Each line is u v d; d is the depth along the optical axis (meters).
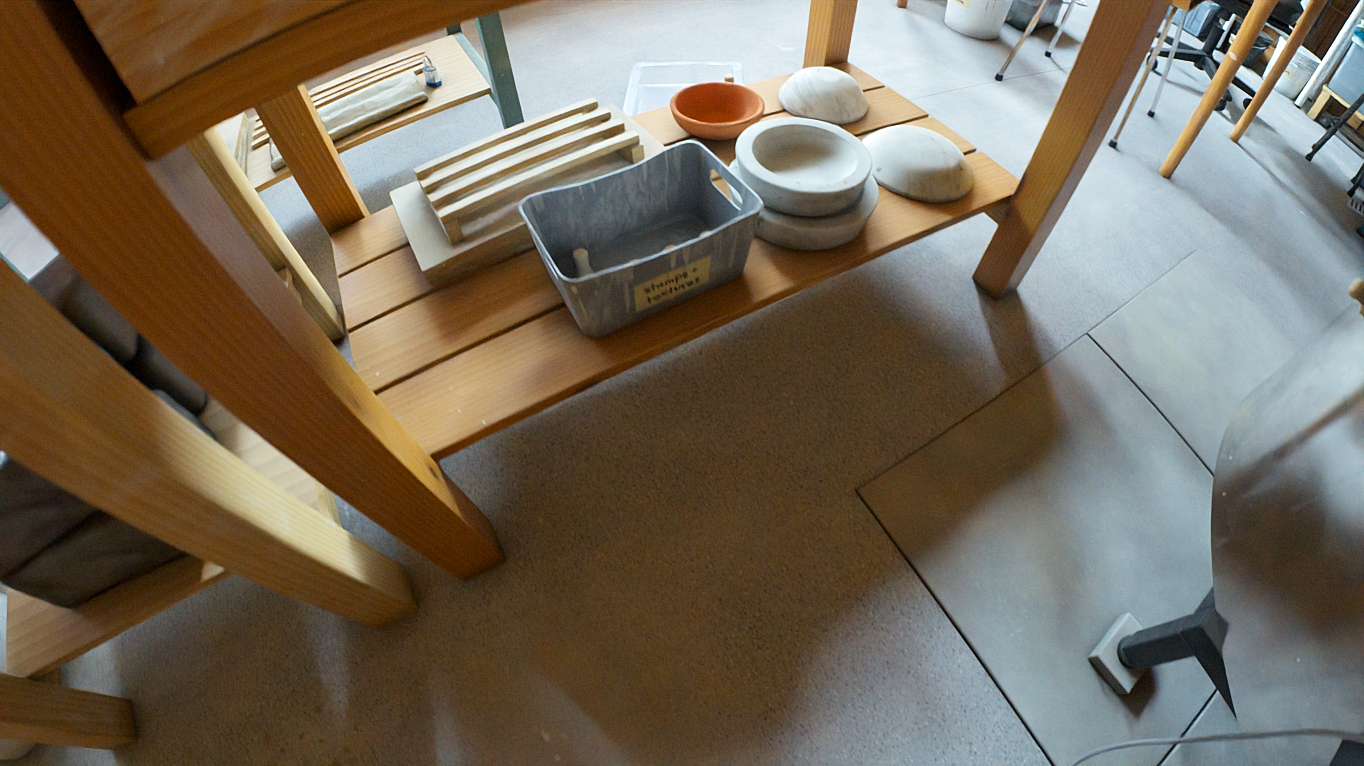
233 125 0.983
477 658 0.662
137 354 0.534
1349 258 1.128
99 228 0.186
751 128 0.745
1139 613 0.658
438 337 0.681
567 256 0.735
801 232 0.710
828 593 0.706
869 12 1.708
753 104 0.897
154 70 0.160
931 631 0.674
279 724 0.596
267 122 0.618
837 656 0.663
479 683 0.645
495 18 0.840
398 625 0.680
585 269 0.696
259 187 0.896
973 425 0.828
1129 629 0.626
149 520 0.321
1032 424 0.827
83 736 0.463
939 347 0.913
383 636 0.671
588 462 0.809
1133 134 1.354
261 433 0.345
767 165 0.742
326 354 0.378
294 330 0.328
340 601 0.567
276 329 0.298
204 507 0.349
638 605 0.702
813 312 0.952
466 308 0.706
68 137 0.149
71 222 0.174
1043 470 0.784
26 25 0.108
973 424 0.829
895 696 0.633
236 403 0.314
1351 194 1.336
